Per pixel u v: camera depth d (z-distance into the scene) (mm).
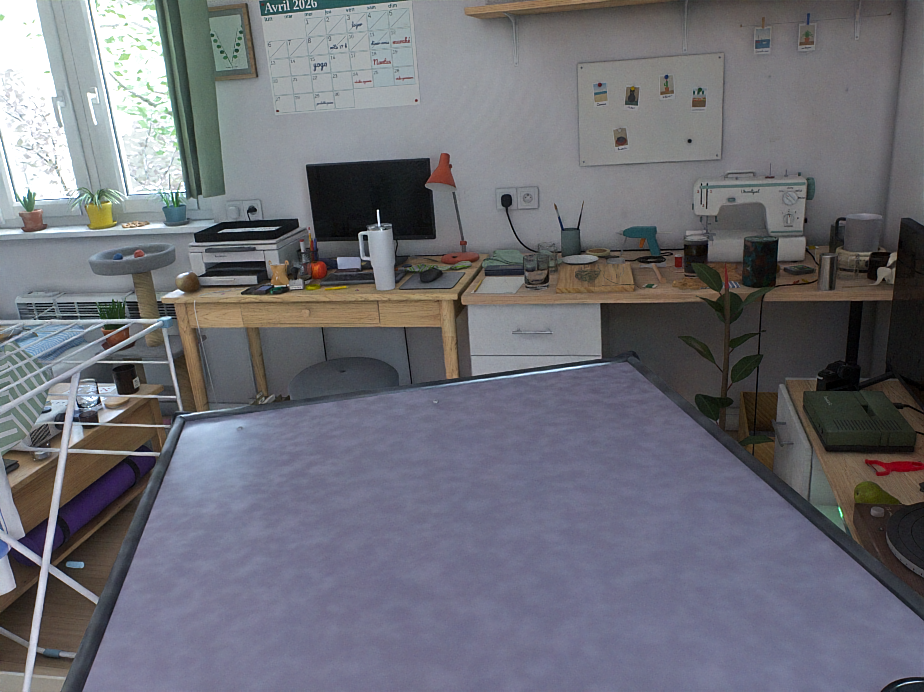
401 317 2679
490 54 2852
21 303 3616
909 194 2487
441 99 2945
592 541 614
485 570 589
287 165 3168
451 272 2825
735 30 2650
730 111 2738
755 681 462
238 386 3577
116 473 2689
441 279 2738
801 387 2278
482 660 498
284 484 744
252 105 3116
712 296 2345
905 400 2140
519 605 547
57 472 1508
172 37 2814
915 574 1339
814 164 2735
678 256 2628
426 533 644
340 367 3040
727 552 586
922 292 1950
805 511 623
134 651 531
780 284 2375
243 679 498
